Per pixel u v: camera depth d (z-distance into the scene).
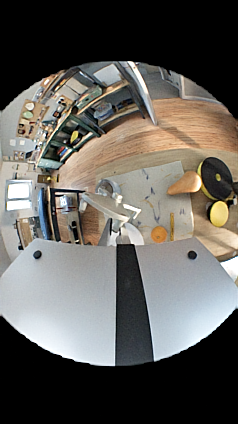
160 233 0.239
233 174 0.087
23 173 1.829
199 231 0.203
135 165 0.301
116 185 0.324
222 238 0.143
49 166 2.037
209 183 0.149
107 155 1.327
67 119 0.698
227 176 0.099
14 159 1.225
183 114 0.466
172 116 0.590
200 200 0.194
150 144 0.930
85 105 0.549
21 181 1.884
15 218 1.702
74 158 1.861
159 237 0.240
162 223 0.276
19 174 1.680
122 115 0.808
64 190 1.278
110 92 0.344
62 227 2.555
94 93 0.344
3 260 0.743
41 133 0.972
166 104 0.520
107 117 0.929
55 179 2.521
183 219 0.234
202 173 0.157
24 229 1.998
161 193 0.267
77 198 1.544
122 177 0.335
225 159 0.095
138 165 0.295
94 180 1.541
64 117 0.616
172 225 0.252
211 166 0.131
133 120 0.947
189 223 0.223
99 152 1.411
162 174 0.254
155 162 0.259
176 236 0.251
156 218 0.286
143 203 0.306
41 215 1.066
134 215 0.199
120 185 0.345
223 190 0.120
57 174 2.379
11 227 1.526
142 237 0.305
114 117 0.866
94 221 1.655
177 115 0.535
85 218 1.794
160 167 0.253
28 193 2.248
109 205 0.112
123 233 0.093
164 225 0.273
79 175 1.775
